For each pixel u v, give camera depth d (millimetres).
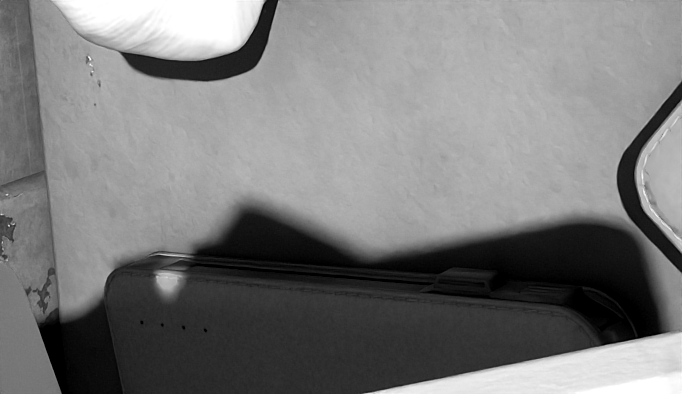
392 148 329
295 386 343
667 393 66
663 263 295
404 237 334
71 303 415
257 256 364
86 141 392
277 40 341
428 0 313
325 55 334
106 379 414
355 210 341
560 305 297
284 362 343
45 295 419
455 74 313
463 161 318
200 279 357
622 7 285
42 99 398
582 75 295
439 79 316
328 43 332
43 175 417
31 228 411
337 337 331
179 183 374
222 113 358
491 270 313
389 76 324
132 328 373
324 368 336
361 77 329
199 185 370
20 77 408
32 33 394
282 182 352
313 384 339
